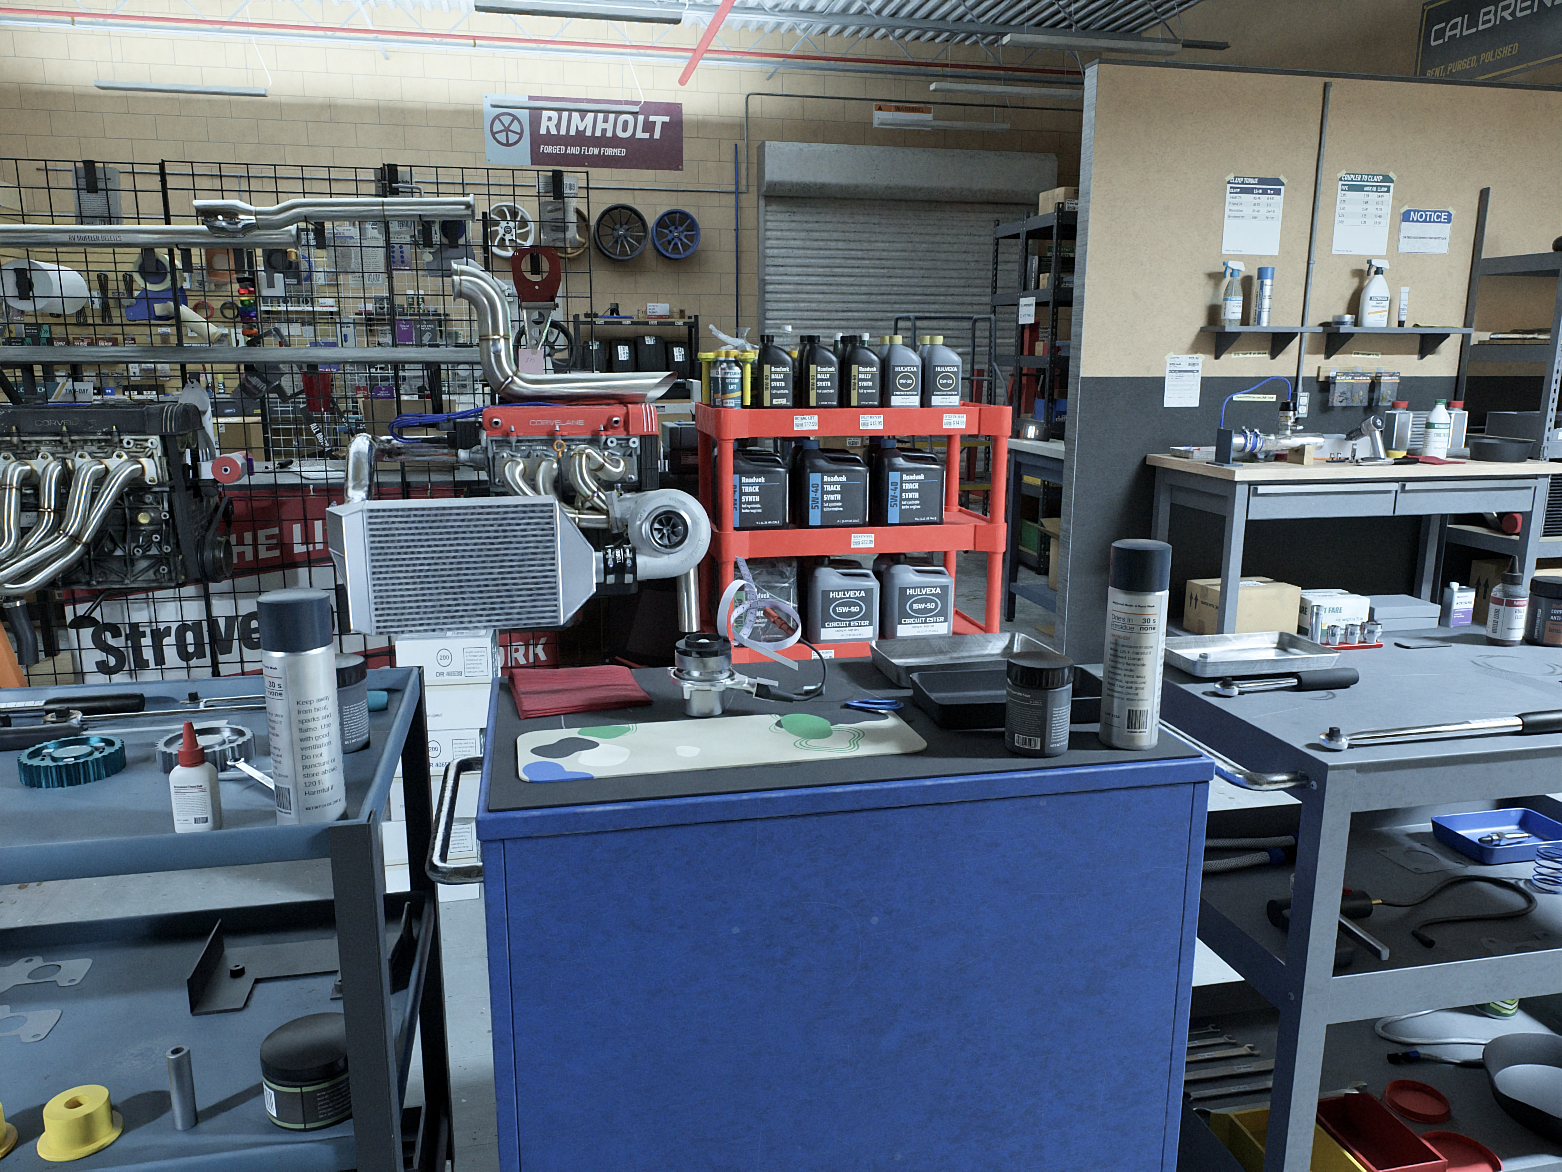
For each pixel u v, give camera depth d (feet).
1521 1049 6.055
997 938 4.194
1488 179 15.942
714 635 4.713
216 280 11.702
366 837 3.526
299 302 33.275
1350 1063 6.073
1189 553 16.160
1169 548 4.156
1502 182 15.998
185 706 4.857
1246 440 14.099
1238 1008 6.538
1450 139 15.693
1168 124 14.803
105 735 4.339
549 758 4.145
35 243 10.651
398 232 11.609
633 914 3.868
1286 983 4.650
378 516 8.640
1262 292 15.166
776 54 30.522
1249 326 14.986
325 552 12.104
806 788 3.934
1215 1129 5.419
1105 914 4.272
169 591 11.866
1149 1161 4.559
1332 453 14.572
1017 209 37.678
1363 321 15.605
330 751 3.670
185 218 32.701
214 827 3.672
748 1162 4.166
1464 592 15.544
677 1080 4.035
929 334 37.912
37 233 10.617
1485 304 16.342
